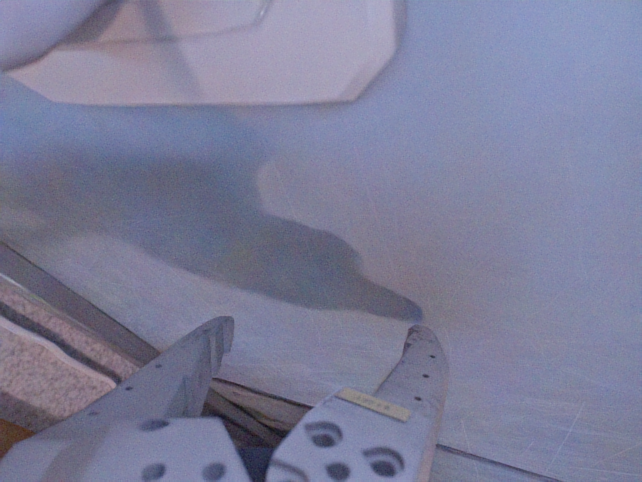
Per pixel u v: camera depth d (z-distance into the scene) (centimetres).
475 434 24.3
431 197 9.3
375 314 15.3
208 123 9.7
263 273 15.5
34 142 13.1
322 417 6.8
